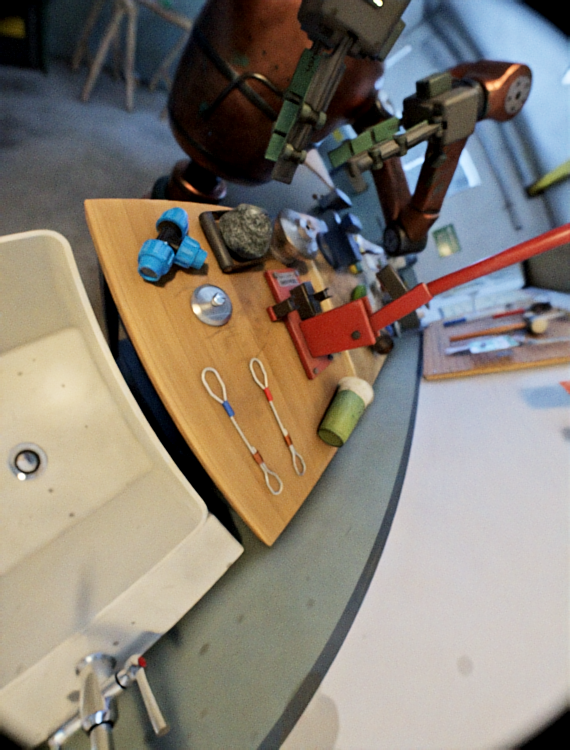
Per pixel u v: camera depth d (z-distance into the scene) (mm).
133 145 900
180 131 289
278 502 308
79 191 701
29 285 196
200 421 241
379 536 235
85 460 357
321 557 244
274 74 177
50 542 256
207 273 275
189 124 271
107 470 387
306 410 390
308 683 99
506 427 261
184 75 188
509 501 166
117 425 424
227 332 288
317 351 382
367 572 195
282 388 351
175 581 203
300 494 347
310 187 1216
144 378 773
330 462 445
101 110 702
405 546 203
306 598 192
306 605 183
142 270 195
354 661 107
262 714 77
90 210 163
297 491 343
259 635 160
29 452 276
